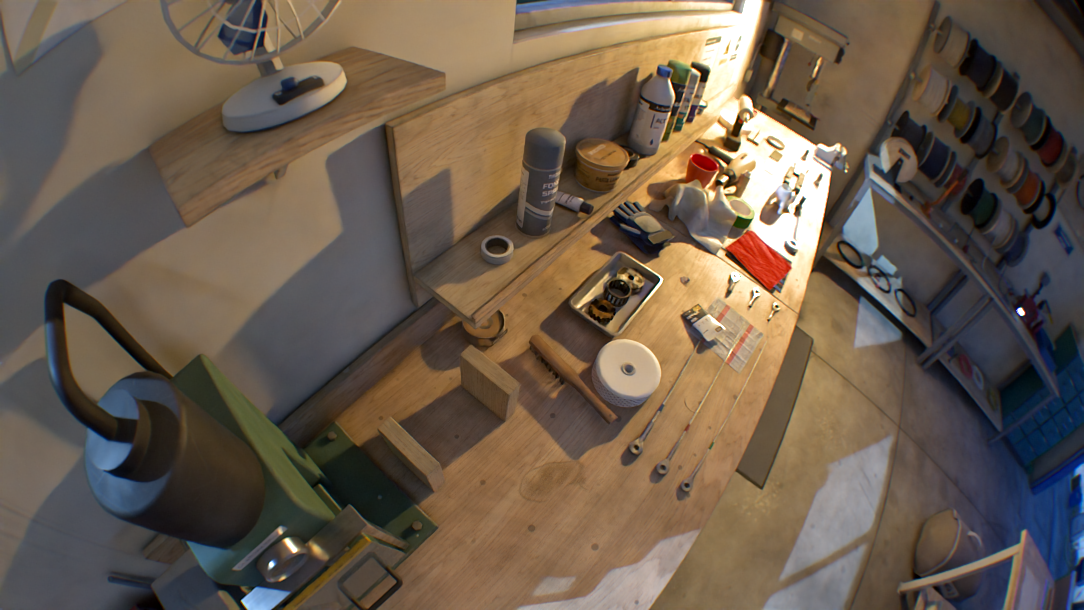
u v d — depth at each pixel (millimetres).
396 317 777
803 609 1191
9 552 170
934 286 2075
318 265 540
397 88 290
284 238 464
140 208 280
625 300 945
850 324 2190
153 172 273
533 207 709
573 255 1053
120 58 179
